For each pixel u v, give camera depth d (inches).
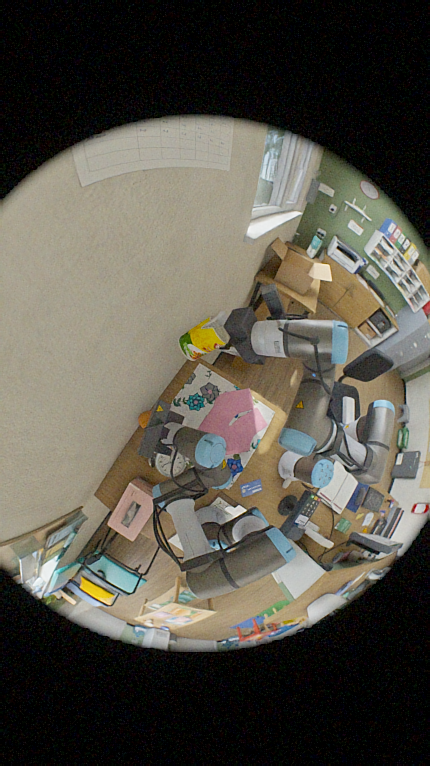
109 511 38.05
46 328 4.49
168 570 32.54
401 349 36.09
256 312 52.79
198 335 13.69
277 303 9.05
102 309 6.84
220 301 22.77
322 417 7.45
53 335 5.01
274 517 17.83
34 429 5.72
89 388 9.18
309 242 52.49
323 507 17.44
